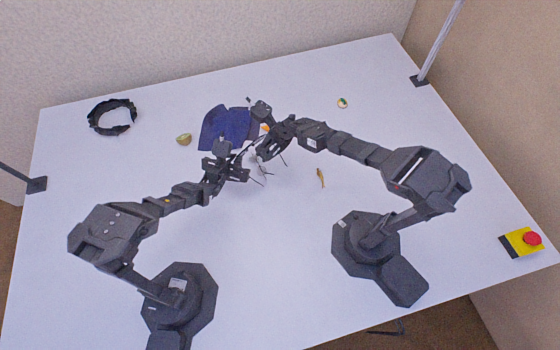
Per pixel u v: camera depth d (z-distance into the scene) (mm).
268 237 867
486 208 891
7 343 749
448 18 926
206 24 1116
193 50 1196
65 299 798
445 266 811
